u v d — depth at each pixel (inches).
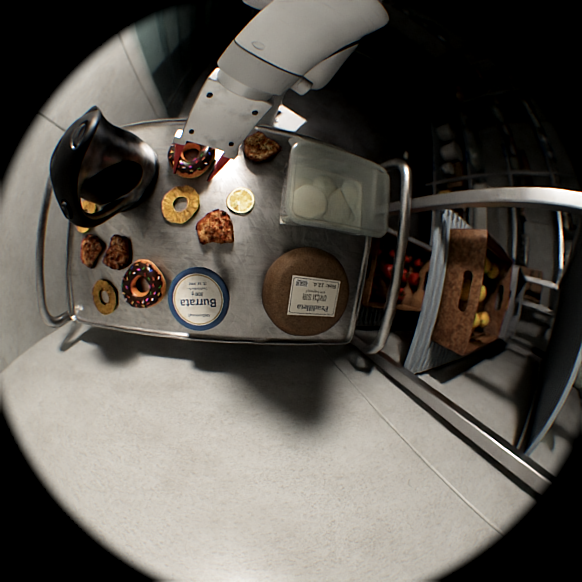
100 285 10.93
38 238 4.55
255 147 12.04
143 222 11.50
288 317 13.63
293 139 13.36
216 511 4.35
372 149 48.65
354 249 17.28
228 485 6.03
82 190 4.89
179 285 10.69
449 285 15.28
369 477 7.16
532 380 12.94
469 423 8.14
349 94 41.41
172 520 2.94
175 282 10.53
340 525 4.29
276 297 13.06
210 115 4.97
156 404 9.78
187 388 12.52
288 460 8.36
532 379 13.20
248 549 2.70
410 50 20.07
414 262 32.24
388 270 30.10
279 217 14.73
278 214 14.65
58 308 11.30
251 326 16.04
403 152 52.01
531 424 4.80
